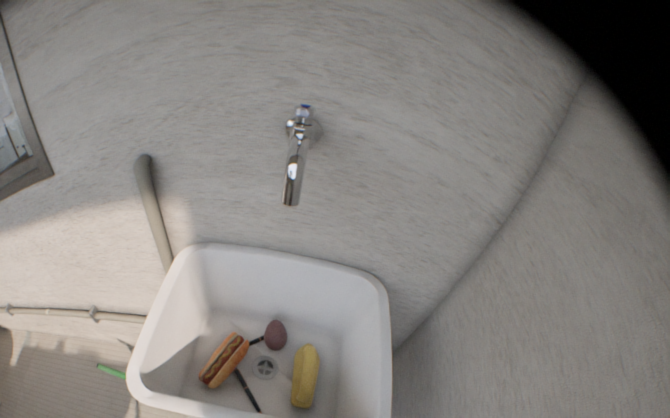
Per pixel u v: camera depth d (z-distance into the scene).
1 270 0.684
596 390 0.100
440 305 0.556
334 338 0.733
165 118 0.258
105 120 0.235
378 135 0.237
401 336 0.750
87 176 0.369
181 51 0.112
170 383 0.607
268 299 0.681
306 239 0.514
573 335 0.144
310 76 0.159
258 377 0.694
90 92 0.154
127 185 0.411
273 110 0.240
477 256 0.375
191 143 0.318
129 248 0.614
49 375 1.205
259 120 0.264
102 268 0.702
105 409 1.156
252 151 0.330
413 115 0.168
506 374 0.311
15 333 1.297
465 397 0.432
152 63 0.128
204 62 0.143
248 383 0.689
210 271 0.625
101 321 1.049
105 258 0.656
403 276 0.529
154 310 0.509
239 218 0.492
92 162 0.334
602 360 0.086
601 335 0.083
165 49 0.101
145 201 0.424
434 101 0.119
